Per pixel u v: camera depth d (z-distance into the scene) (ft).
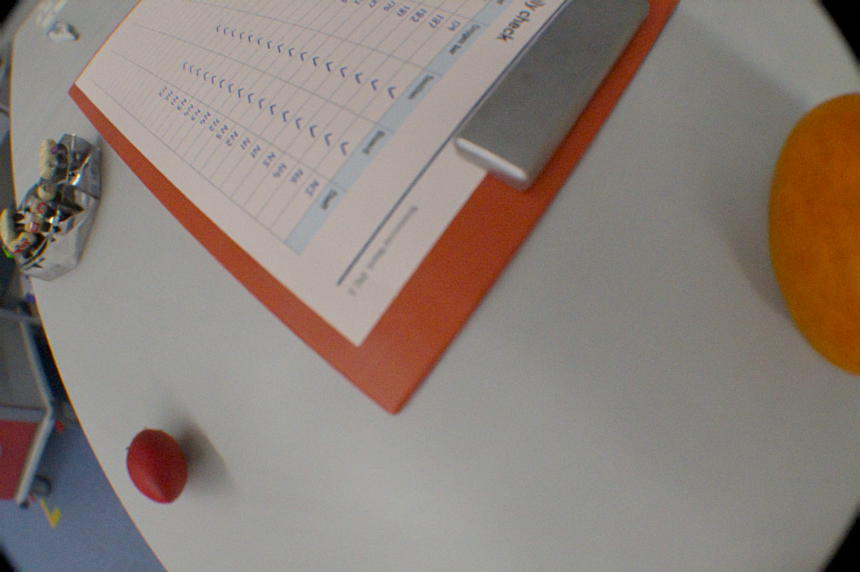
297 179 0.444
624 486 0.320
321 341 0.400
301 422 0.401
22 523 4.365
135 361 0.471
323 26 0.494
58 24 0.889
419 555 0.348
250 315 0.439
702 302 0.336
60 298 0.546
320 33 0.492
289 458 0.396
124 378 0.471
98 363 0.491
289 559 0.373
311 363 0.412
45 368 4.641
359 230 0.413
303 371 0.412
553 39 0.375
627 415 0.334
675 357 0.333
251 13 0.546
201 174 0.485
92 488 3.995
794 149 0.219
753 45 0.365
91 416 0.478
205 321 0.453
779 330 0.308
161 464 0.356
